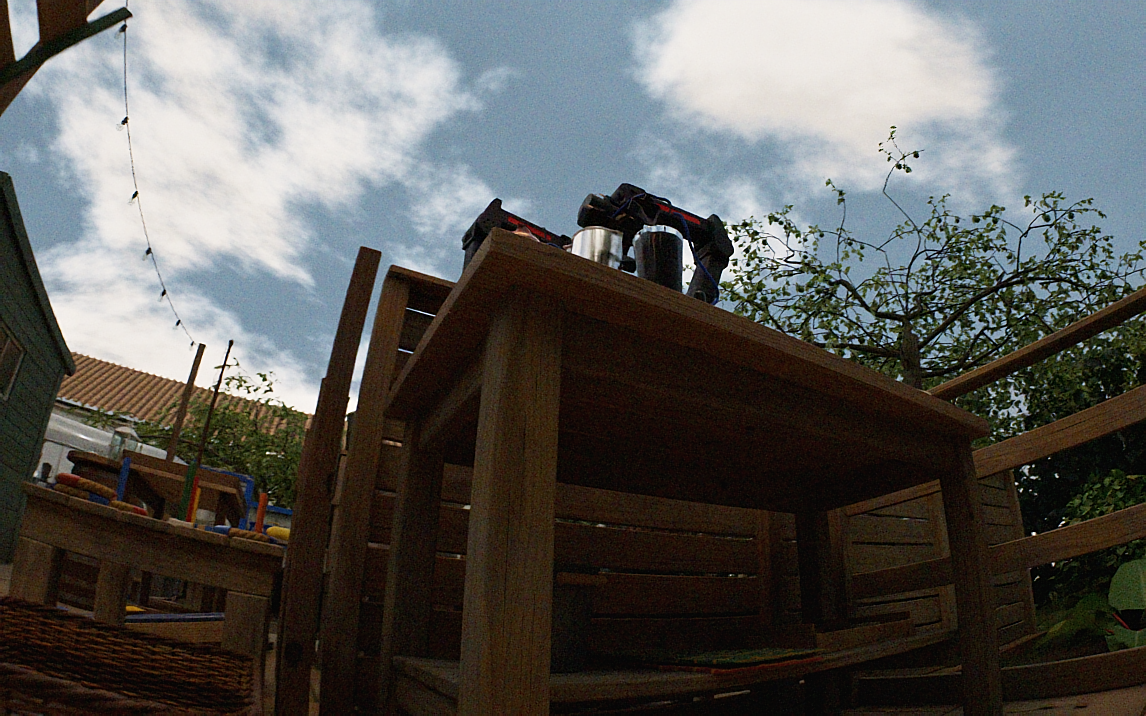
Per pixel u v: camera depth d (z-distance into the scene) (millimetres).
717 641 1185
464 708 534
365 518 1151
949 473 1258
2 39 274
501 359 686
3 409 3063
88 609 2209
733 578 1657
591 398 1070
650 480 1390
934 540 2344
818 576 1539
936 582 1453
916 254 5060
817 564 1556
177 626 1177
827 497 1618
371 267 995
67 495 647
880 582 1631
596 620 1380
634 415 1146
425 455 1105
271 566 803
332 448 836
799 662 817
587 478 1301
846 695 1543
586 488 1526
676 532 1918
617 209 1134
